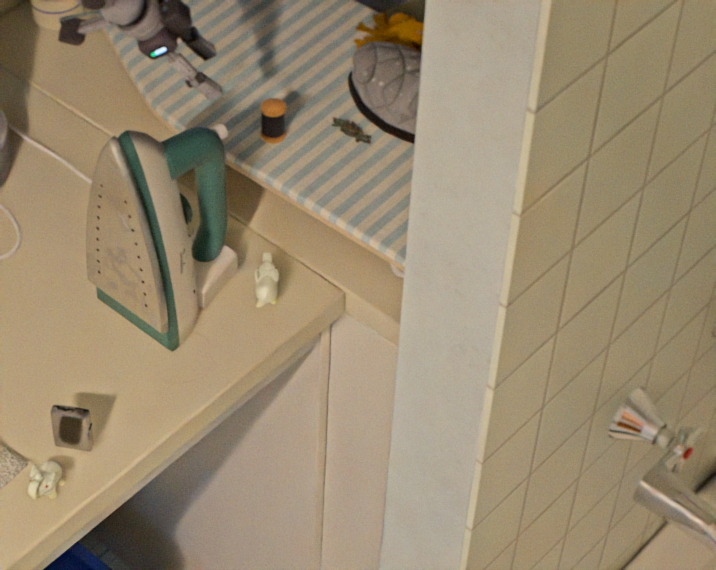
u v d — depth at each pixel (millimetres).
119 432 1793
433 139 1427
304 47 2026
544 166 1388
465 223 1464
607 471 1991
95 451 1780
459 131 1397
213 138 1764
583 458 1896
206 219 1856
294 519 2277
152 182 1709
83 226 1968
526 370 1615
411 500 1802
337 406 2060
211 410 1826
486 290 1499
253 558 2437
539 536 1936
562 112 1356
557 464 1840
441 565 1838
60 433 1763
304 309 1885
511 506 1804
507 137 1360
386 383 1954
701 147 1631
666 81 1478
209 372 1836
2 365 1850
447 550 1811
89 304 1898
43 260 1938
